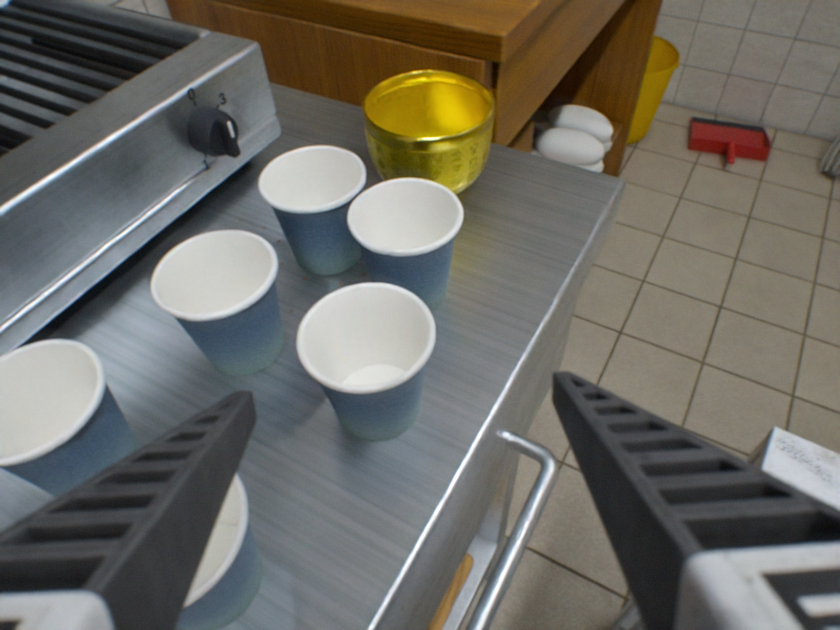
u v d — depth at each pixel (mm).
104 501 101
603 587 1092
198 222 410
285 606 245
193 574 106
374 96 397
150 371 328
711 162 1922
